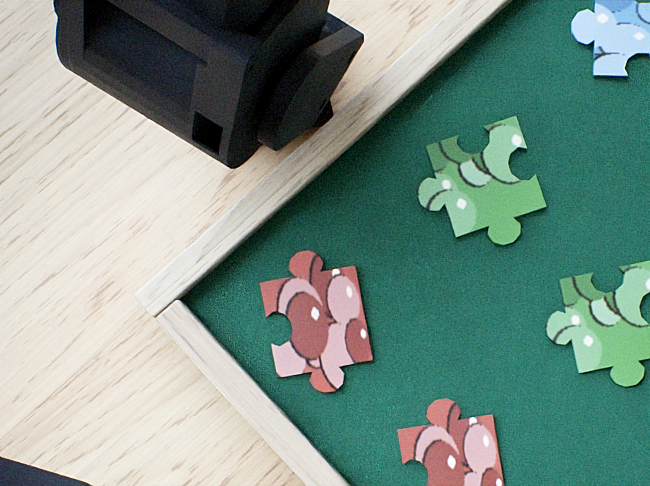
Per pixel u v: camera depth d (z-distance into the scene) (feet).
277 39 1.013
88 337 1.442
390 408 1.316
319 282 1.311
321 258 1.318
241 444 1.446
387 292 1.320
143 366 1.444
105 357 1.442
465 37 1.312
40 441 1.435
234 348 1.310
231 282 1.312
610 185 1.336
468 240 1.327
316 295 1.311
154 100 1.065
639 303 1.328
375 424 1.315
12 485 0.630
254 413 1.285
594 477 1.325
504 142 1.326
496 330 1.325
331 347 1.309
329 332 1.310
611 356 1.324
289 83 1.064
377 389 1.316
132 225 1.449
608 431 1.327
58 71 1.451
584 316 1.324
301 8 1.033
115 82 1.072
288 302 1.309
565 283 1.324
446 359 1.321
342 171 1.322
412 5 1.474
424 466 1.316
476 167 1.324
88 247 1.445
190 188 1.454
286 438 1.286
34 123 1.447
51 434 1.436
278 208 1.300
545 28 1.339
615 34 1.336
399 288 1.321
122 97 1.092
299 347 1.308
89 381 1.440
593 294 1.326
